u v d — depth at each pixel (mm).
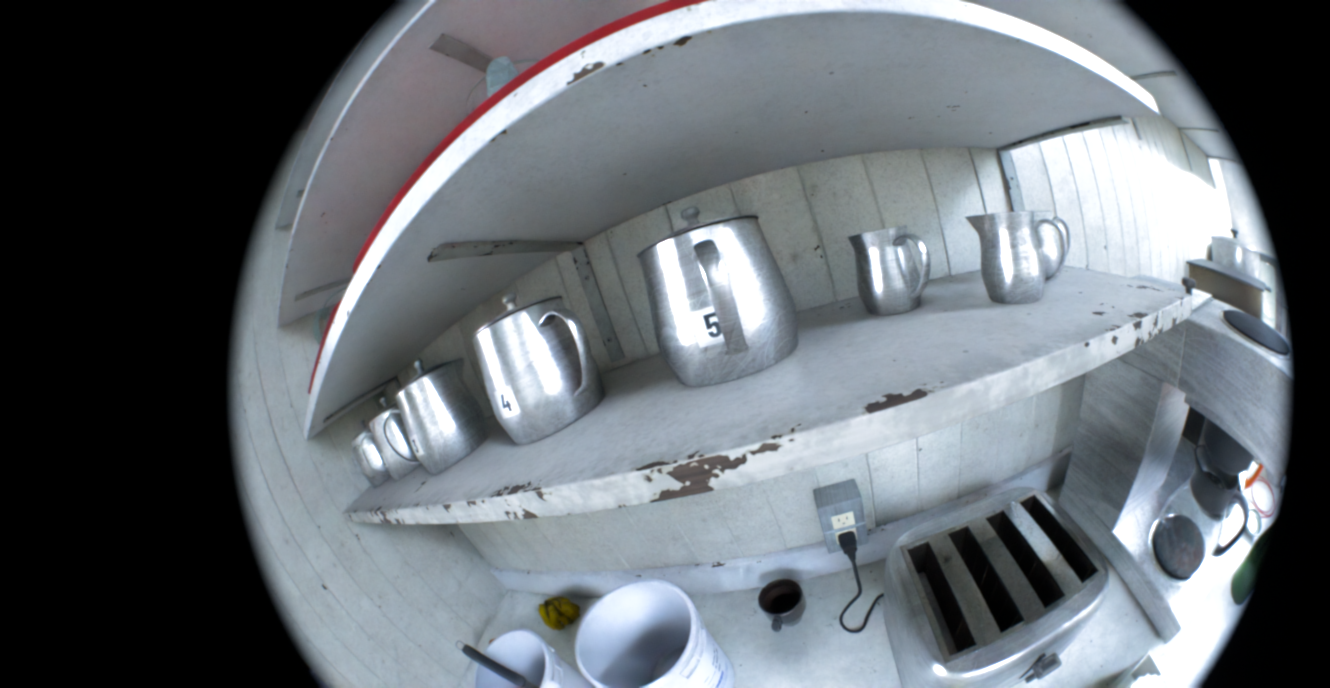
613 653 374
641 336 419
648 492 152
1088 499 370
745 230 207
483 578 606
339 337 113
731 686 386
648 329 414
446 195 100
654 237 369
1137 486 258
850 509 464
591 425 230
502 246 217
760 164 299
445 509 170
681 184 292
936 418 137
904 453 489
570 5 125
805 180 345
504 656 336
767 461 144
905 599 312
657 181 257
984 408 136
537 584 633
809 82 138
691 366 225
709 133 188
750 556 569
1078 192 310
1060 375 129
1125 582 238
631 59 80
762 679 397
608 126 130
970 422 470
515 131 91
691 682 305
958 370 144
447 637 384
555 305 244
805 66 118
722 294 171
